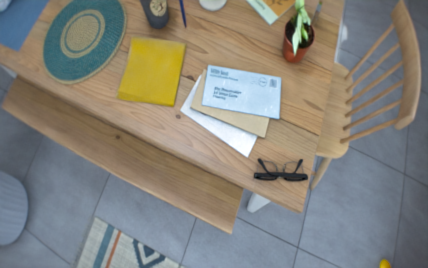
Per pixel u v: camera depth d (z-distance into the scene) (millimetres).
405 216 1258
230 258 1222
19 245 1237
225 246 1238
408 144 1373
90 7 718
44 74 660
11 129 1438
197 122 606
